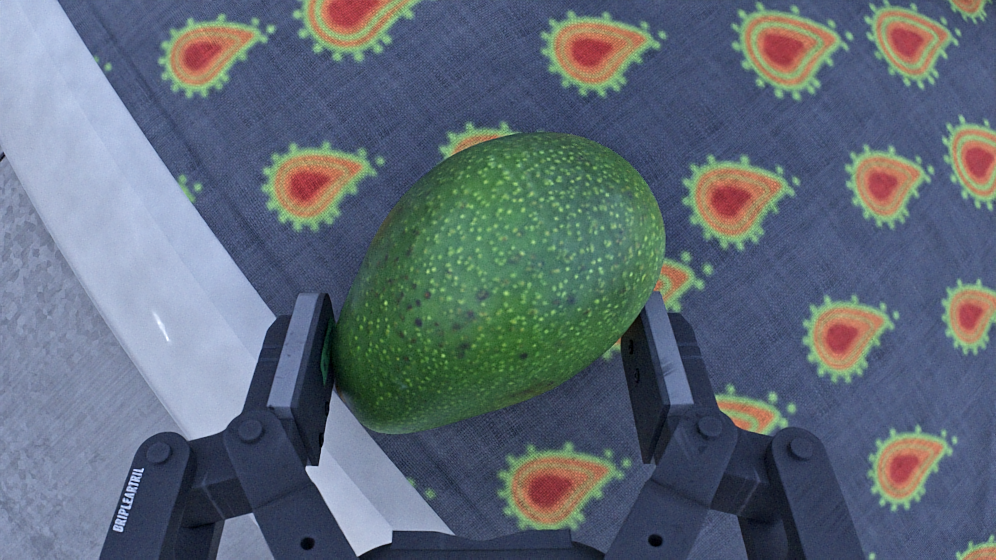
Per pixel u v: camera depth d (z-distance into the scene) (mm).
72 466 755
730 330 178
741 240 179
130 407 762
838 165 181
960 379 181
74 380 760
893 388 179
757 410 177
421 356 126
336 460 173
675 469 113
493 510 173
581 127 178
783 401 178
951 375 181
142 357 179
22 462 751
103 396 761
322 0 176
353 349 137
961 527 179
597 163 124
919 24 185
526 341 120
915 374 180
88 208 176
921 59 184
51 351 760
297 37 176
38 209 195
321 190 174
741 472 117
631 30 180
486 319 118
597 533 174
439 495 173
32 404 756
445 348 123
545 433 175
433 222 121
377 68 176
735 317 178
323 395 146
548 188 118
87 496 755
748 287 178
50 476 753
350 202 175
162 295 175
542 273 116
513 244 115
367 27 177
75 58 174
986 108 185
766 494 118
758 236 179
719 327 178
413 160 176
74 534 751
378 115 176
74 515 752
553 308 118
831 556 98
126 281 177
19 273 761
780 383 178
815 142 181
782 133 181
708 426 118
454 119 177
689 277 178
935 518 179
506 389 130
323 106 175
